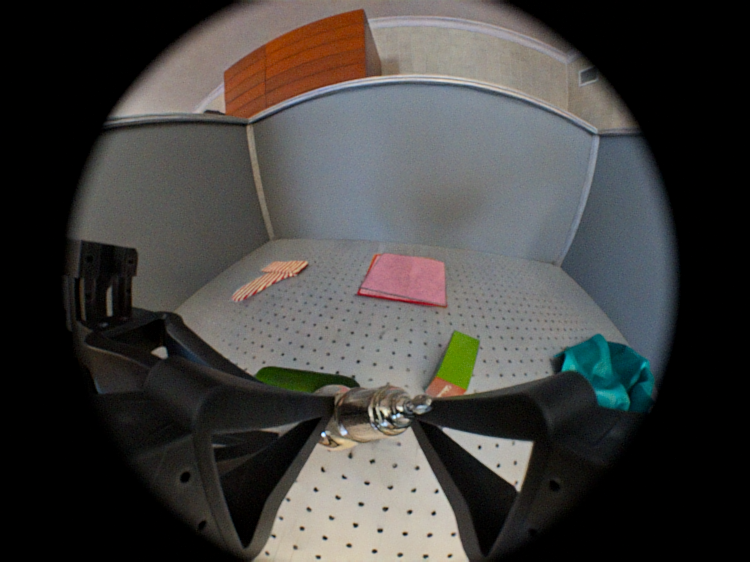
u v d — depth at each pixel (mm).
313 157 473
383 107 344
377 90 313
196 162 284
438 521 55
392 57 610
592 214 257
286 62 388
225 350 228
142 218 179
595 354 128
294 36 281
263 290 380
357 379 206
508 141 305
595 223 251
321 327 285
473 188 424
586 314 234
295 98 335
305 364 223
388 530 54
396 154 425
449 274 419
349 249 561
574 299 287
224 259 478
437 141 373
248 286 384
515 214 423
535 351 202
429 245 574
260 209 609
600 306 235
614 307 183
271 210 629
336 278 415
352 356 237
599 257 247
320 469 109
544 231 412
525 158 313
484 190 417
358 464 116
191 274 355
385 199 517
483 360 214
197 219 348
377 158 444
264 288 382
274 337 263
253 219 583
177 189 257
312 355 237
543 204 366
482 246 522
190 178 285
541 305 290
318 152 461
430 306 321
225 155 373
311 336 268
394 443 135
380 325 287
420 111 331
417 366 218
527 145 288
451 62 548
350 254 528
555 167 284
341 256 518
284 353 237
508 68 427
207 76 461
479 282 381
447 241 548
